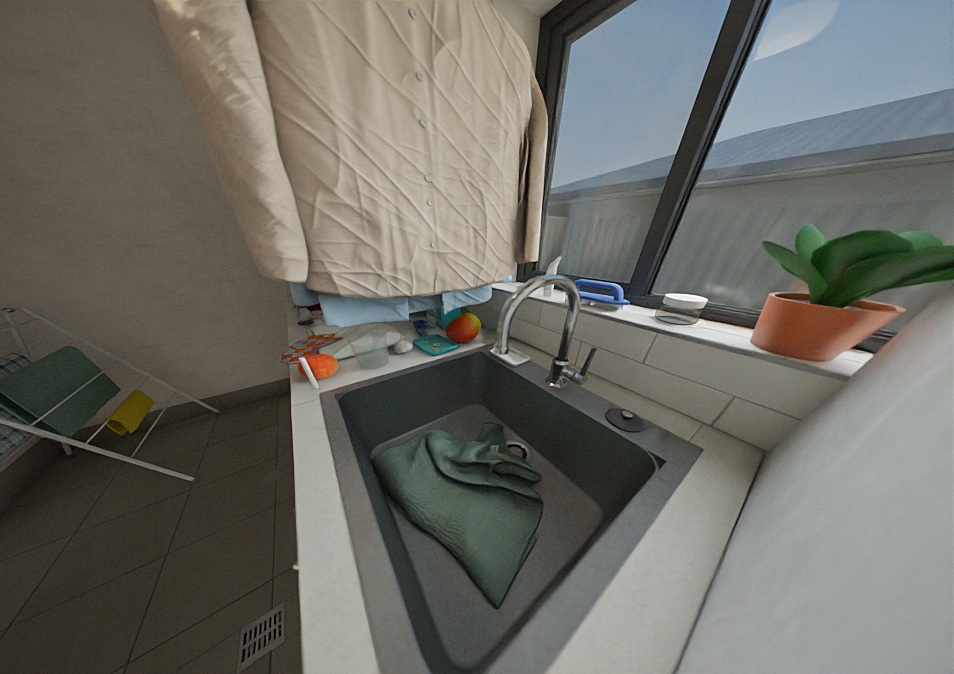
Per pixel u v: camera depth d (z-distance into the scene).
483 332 0.928
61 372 0.952
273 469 1.179
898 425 0.180
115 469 1.172
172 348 1.318
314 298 0.549
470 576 0.416
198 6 0.257
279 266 0.392
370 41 0.341
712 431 0.461
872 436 0.197
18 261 0.958
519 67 0.464
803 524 0.196
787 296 0.407
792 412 0.378
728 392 0.434
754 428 0.421
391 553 0.305
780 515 0.236
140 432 1.392
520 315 0.810
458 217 0.533
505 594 0.398
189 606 0.743
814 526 0.183
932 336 0.222
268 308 1.478
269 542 0.899
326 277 0.454
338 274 0.458
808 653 0.122
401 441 0.700
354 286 0.482
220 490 1.080
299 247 0.401
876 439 0.190
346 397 0.566
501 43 0.435
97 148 0.945
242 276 1.347
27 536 0.911
